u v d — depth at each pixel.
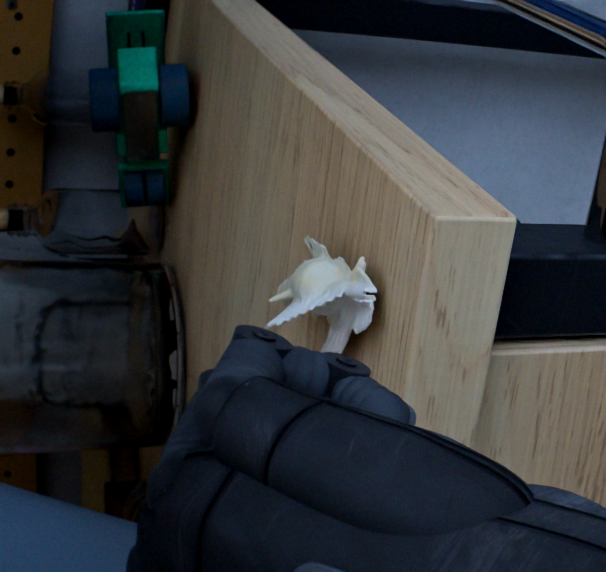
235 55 0.515
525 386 0.373
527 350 0.368
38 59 0.758
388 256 0.343
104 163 0.829
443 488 0.168
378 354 0.350
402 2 0.823
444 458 0.172
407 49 0.910
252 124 0.486
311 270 0.364
